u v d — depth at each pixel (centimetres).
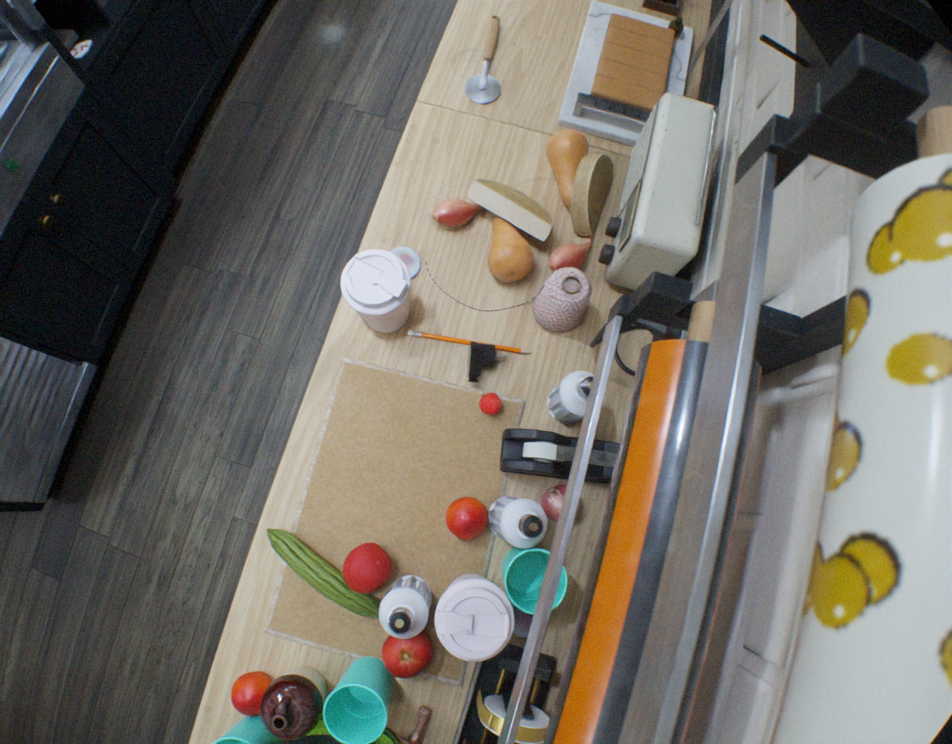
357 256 65.6
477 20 90.4
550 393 74.2
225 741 60.3
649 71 83.3
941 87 28.5
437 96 86.4
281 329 173.0
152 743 143.2
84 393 157.5
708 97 80.2
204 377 169.1
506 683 64.3
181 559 156.1
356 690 65.7
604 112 83.9
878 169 19.6
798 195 47.8
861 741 10.7
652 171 65.6
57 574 154.1
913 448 12.4
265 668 66.5
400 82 195.6
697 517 18.5
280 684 58.8
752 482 42.8
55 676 146.7
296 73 196.7
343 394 74.8
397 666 61.4
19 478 138.6
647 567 30.7
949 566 10.8
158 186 164.3
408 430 73.7
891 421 13.2
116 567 155.1
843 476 14.4
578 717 29.9
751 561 39.9
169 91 160.9
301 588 68.9
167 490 160.8
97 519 158.4
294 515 71.0
